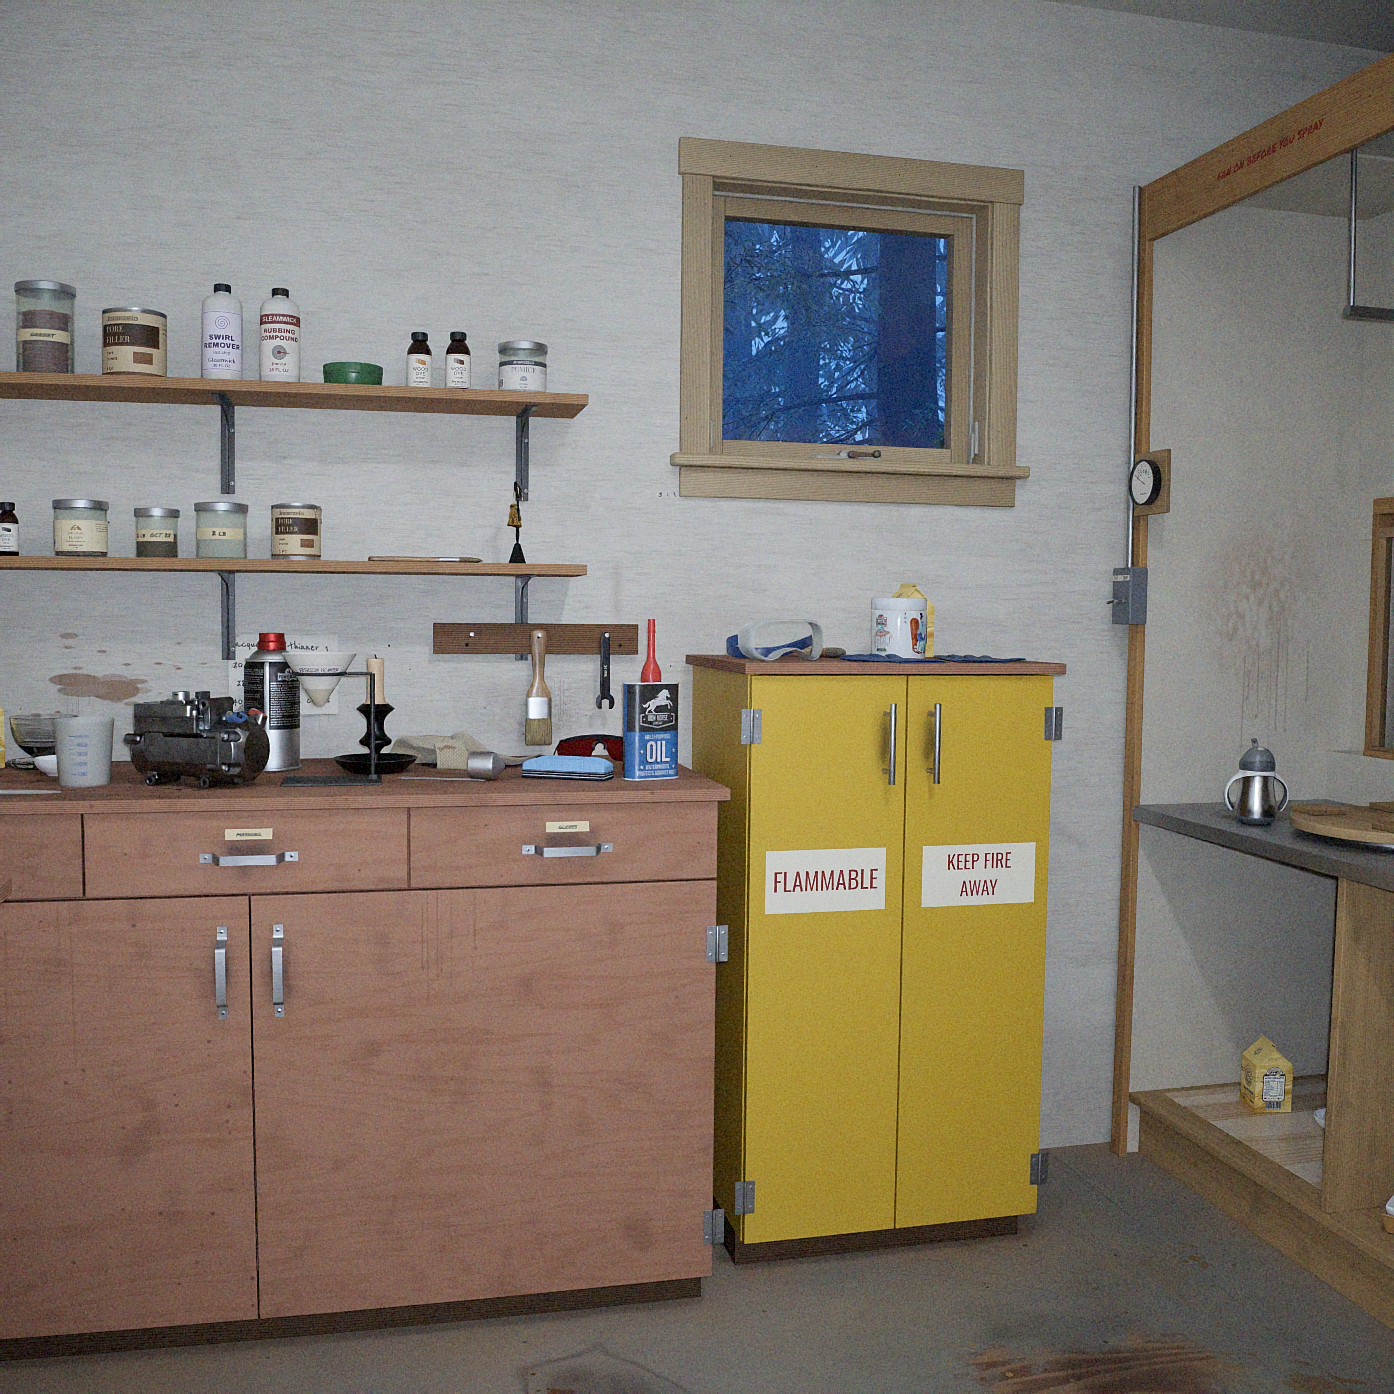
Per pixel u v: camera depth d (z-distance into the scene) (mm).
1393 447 2891
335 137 2520
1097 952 2989
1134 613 2822
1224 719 2951
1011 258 2829
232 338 2374
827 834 2354
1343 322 2965
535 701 2617
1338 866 2259
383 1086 2104
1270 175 2415
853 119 2749
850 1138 2398
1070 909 2967
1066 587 2919
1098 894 2981
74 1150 2003
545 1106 2165
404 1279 2129
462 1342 2160
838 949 2371
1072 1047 2989
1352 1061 2322
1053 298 2873
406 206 2557
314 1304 2099
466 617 2630
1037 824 2446
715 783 2257
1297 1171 2513
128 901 2001
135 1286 2034
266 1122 2066
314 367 2537
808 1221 2389
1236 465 2922
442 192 2571
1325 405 2966
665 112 2660
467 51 2566
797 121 2722
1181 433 2886
